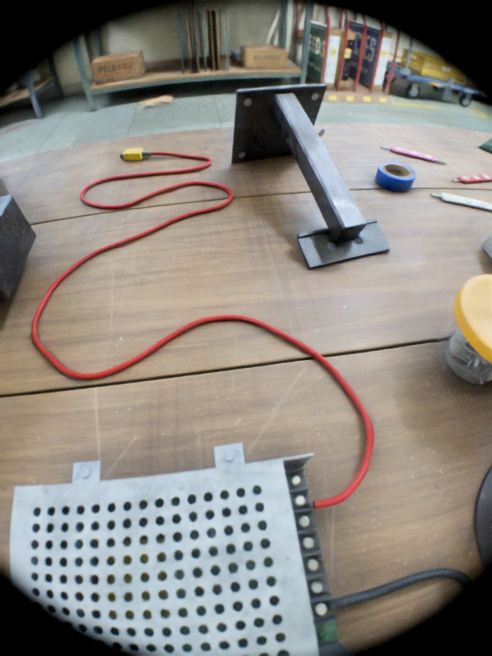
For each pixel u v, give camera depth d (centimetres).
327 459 18.3
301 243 28.0
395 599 13.8
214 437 19.2
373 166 39.1
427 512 16.3
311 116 34.8
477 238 30.6
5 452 18.4
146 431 19.4
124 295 26.1
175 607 11.3
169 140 44.2
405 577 13.8
